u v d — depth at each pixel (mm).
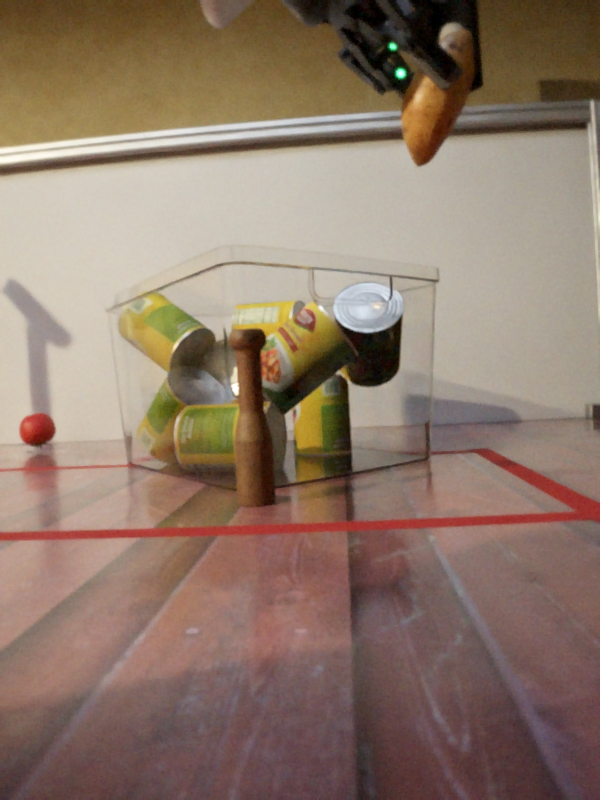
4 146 1634
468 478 526
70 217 1111
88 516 449
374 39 444
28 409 1133
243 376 457
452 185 1060
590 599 236
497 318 1065
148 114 1607
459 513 398
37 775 142
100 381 1121
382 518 396
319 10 456
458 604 241
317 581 279
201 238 1095
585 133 1039
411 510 415
